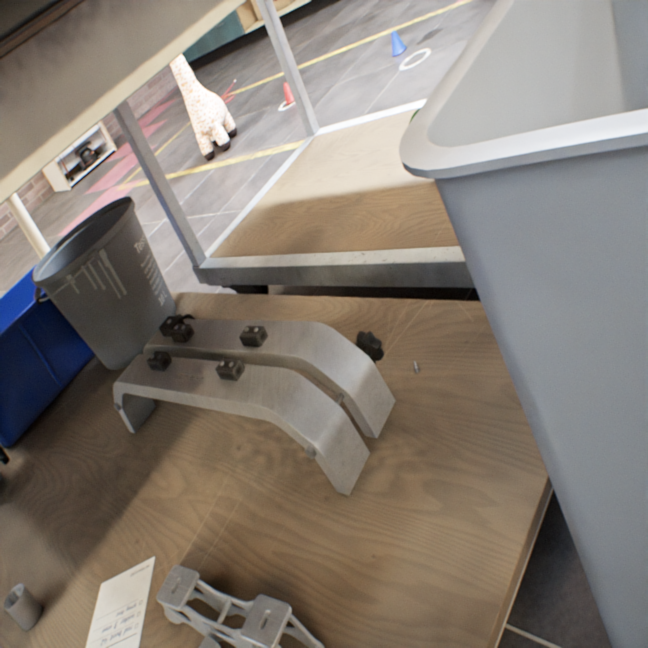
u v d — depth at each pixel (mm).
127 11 263
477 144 257
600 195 236
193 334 1063
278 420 791
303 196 1629
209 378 923
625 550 363
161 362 1012
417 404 847
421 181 1322
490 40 350
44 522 1135
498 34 358
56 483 1218
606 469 330
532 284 283
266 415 804
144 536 951
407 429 822
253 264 1470
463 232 293
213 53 6257
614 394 294
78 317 1374
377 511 749
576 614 728
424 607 629
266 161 2769
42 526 1128
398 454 798
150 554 913
